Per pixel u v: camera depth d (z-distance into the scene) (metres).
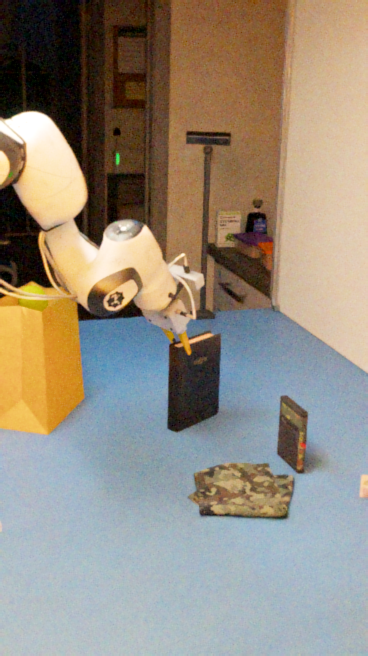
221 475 1.676
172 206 3.996
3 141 1.300
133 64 5.684
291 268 2.656
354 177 2.258
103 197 5.876
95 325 2.572
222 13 3.813
